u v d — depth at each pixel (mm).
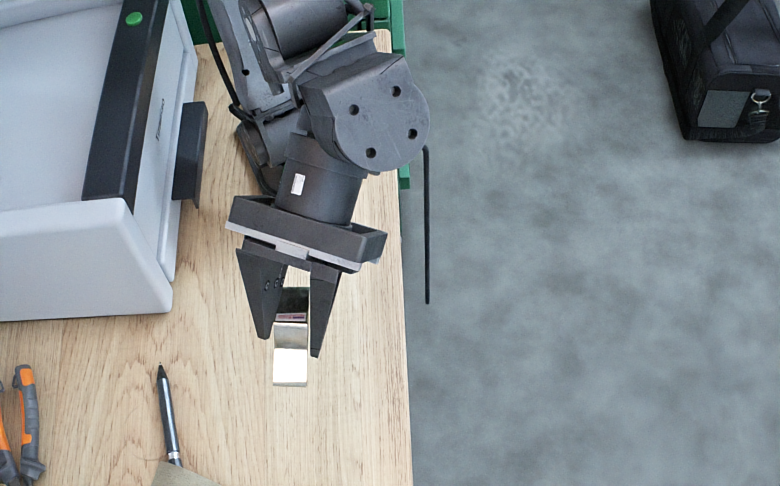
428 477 1577
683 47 1852
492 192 1842
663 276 1751
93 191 737
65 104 828
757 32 1720
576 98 1954
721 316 1710
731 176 1860
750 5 1757
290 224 586
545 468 1581
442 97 1955
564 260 1769
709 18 1741
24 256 759
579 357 1676
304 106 589
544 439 1605
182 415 845
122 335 884
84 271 794
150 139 835
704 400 1632
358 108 509
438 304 1729
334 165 581
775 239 1789
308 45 560
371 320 889
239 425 841
